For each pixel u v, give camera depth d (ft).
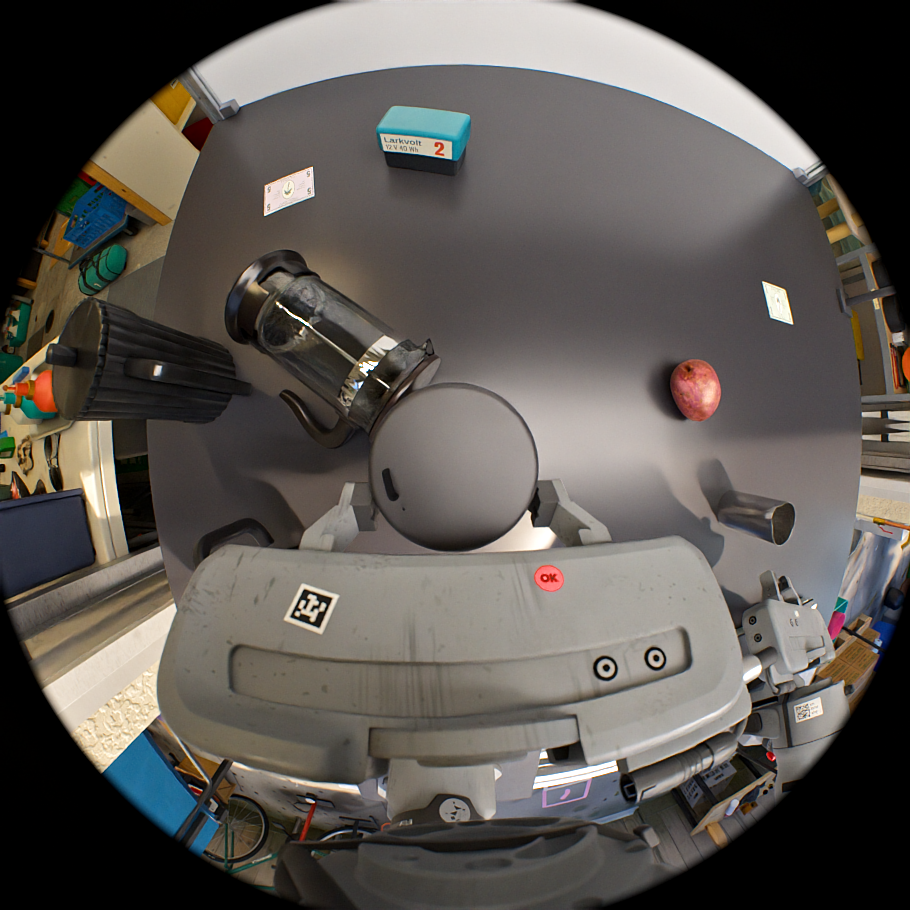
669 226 1.066
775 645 0.517
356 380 0.797
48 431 1.231
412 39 0.763
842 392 1.132
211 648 0.224
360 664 0.248
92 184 2.154
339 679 0.235
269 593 0.286
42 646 0.617
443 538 0.435
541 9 0.527
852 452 1.164
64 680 0.547
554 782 1.141
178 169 2.379
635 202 1.057
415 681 0.240
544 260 1.084
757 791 2.662
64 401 0.467
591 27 0.582
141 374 0.554
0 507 0.589
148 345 0.631
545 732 0.174
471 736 0.167
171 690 0.166
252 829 3.816
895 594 3.858
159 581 1.783
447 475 0.428
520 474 0.430
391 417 0.423
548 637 0.267
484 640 0.266
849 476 1.177
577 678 0.239
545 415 1.129
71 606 0.883
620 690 0.224
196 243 1.045
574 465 1.144
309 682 0.228
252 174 1.020
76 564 1.105
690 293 1.093
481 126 1.020
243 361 1.099
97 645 0.858
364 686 0.232
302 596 0.288
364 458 1.134
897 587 4.350
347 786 1.132
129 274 3.394
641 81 0.870
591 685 0.232
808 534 1.196
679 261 1.081
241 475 1.133
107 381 0.508
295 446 1.128
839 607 2.906
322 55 0.772
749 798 2.645
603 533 0.397
